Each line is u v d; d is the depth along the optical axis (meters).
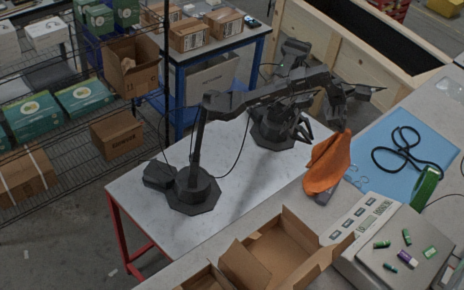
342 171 1.230
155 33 2.207
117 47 2.031
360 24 2.902
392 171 1.292
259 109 1.684
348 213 1.107
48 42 1.548
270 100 1.178
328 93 1.015
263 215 1.132
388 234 0.986
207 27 2.094
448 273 0.993
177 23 2.101
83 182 2.104
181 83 2.191
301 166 1.536
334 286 0.981
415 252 0.948
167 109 2.199
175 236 1.259
